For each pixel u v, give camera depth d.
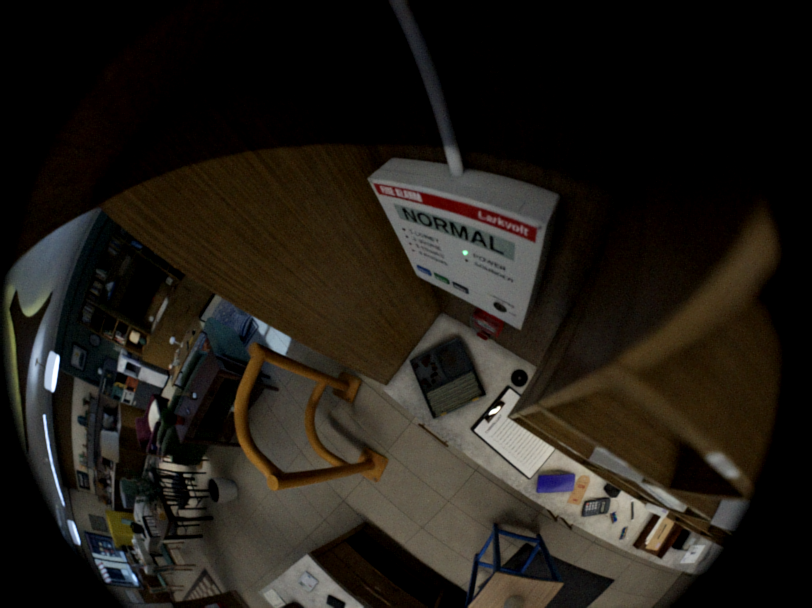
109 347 2.327
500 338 0.888
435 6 0.098
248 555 1.605
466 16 0.100
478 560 1.079
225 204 0.295
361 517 1.583
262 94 0.226
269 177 0.326
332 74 0.265
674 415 0.051
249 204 0.326
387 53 0.193
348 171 0.431
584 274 0.342
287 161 0.332
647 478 0.127
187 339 2.758
